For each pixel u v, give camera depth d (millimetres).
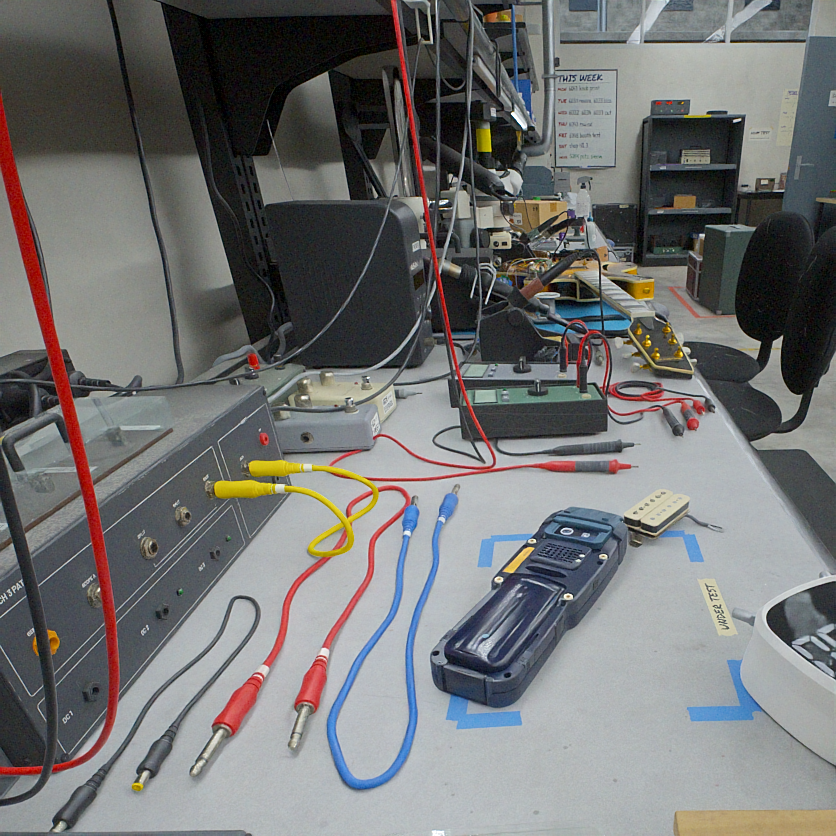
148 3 1024
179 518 460
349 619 471
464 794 339
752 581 510
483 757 360
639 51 7349
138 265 1002
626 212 7910
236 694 386
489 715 386
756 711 389
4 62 739
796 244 2113
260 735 376
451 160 1635
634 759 357
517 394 802
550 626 424
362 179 1737
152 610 432
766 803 333
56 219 837
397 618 471
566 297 1502
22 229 174
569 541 509
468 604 486
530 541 515
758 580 511
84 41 879
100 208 920
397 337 1033
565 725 379
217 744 361
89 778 342
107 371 928
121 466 433
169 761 361
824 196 6608
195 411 531
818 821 307
